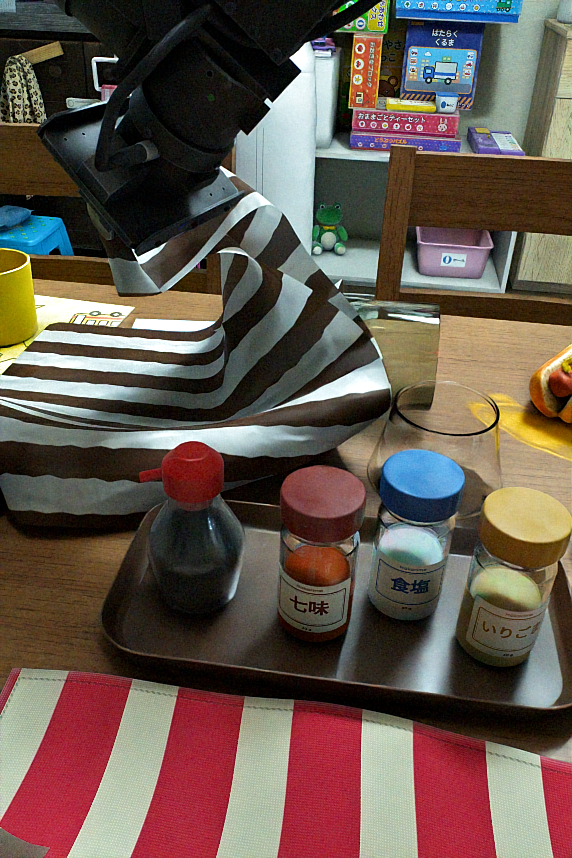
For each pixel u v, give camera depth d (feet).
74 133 1.408
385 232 3.072
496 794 1.093
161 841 1.029
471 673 1.278
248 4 1.152
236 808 1.072
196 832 1.041
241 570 1.469
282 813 1.068
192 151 1.351
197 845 1.026
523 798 1.088
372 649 1.315
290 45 1.174
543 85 8.117
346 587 1.254
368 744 1.160
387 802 1.086
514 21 7.315
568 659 1.297
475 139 8.010
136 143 1.339
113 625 1.327
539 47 8.462
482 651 1.265
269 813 1.067
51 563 1.486
